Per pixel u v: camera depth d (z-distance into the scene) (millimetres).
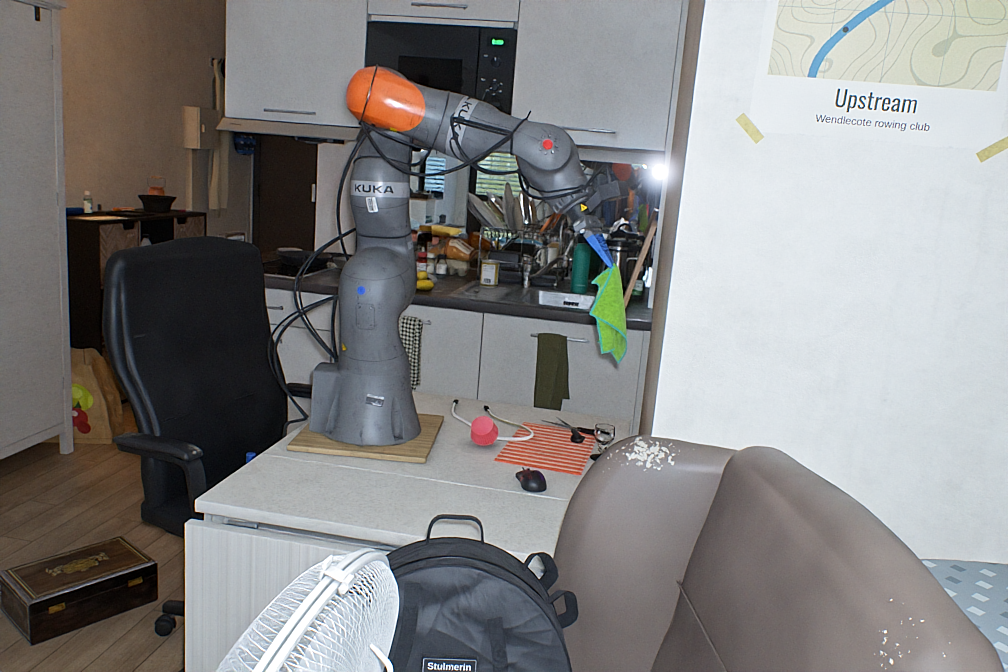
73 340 4010
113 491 3213
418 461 1795
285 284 3116
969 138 1184
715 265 1286
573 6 2977
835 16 1186
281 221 5964
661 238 3003
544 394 2945
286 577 1479
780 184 1245
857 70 1194
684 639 1110
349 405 1849
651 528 1163
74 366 3598
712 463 1149
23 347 3213
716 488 1147
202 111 5046
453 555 1084
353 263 1800
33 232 3195
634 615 1185
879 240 1234
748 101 1232
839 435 1300
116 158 4479
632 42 2962
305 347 3172
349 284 1782
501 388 3053
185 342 2124
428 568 1050
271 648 653
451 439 1968
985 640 679
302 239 5960
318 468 1722
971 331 1234
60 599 2254
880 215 1227
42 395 3347
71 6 4015
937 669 660
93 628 2321
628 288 3066
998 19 1149
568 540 1211
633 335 2922
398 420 1881
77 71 4107
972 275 1219
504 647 1043
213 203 5388
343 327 1821
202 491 1868
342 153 3885
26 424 3277
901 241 1229
